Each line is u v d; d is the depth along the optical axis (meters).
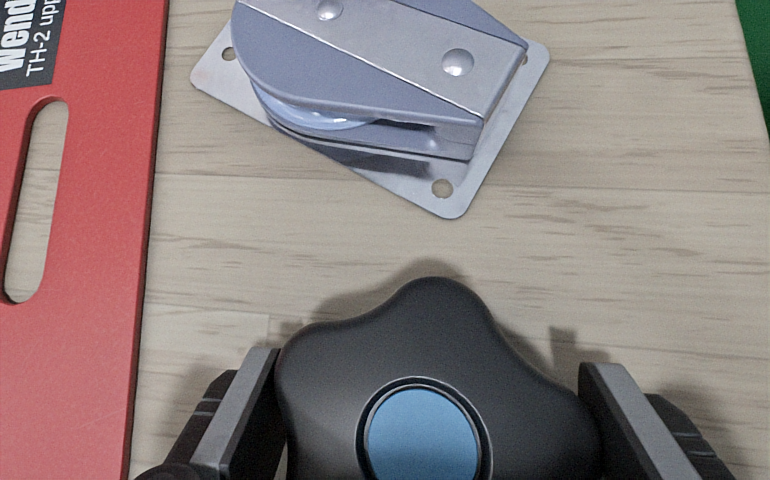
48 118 0.181
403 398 0.093
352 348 0.098
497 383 0.091
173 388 0.139
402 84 0.131
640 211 0.133
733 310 0.121
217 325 0.143
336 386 0.096
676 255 0.128
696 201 0.131
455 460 0.088
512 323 0.129
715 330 0.120
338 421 0.093
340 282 0.141
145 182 0.160
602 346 0.123
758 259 0.124
